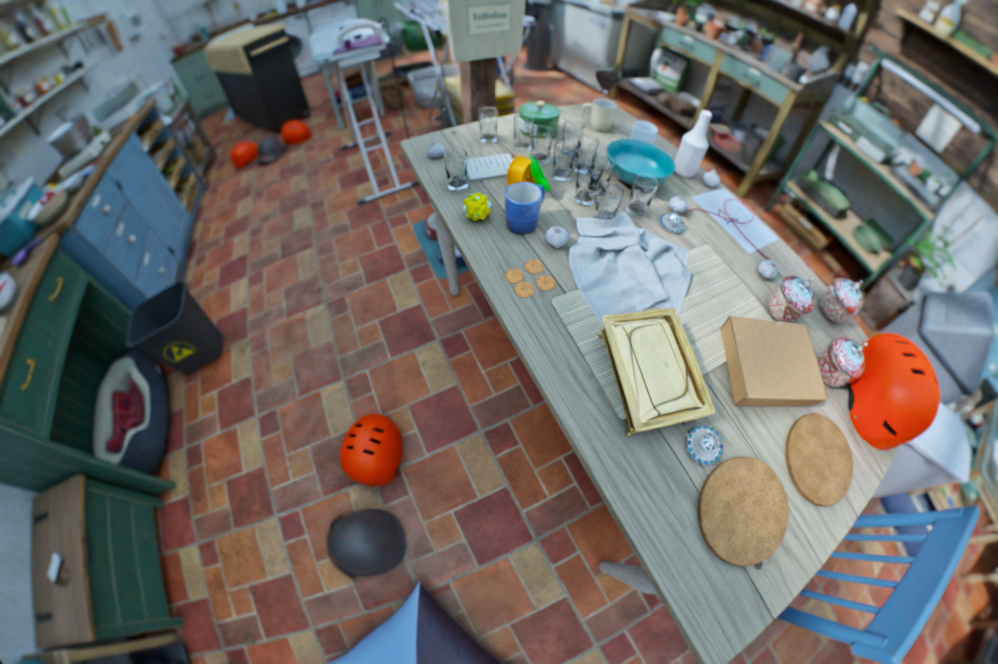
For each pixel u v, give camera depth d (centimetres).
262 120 258.5
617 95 299.9
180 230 170.1
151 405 117.0
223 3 251.0
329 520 110.8
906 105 115.2
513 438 130.4
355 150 236.7
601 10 234.5
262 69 210.8
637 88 268.7
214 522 104.1
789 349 58.8
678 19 187.6
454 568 105.0
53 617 38.8
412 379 142.1
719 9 194.8
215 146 265.4
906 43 95.9
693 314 68.8
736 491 49.2
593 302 69.6
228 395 133.9
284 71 228.2
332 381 140.4
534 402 138.1
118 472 81.2
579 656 88.7
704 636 38.0
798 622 39.3
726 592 41.5
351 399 136.5
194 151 215.8
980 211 96.8
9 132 61.5
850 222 169.2
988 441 75.5
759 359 57.8
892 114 126.2
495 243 78.3
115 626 51.4
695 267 75.9
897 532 97.1
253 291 165.4
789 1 139.8
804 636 82.3
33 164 80.2
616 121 113.8
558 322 67.5
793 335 60.5
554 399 59.4
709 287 72.9
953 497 88.2
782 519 45.9
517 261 75.5
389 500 116.5
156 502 100.2
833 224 165.9
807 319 69.5
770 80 154.9
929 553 30.0
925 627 69.2
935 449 60.9
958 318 73.5
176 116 176.7
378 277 170.1
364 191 208.0
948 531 29.9
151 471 104.6
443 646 81.9
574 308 68.9
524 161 82.8
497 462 125.6
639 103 292.7
